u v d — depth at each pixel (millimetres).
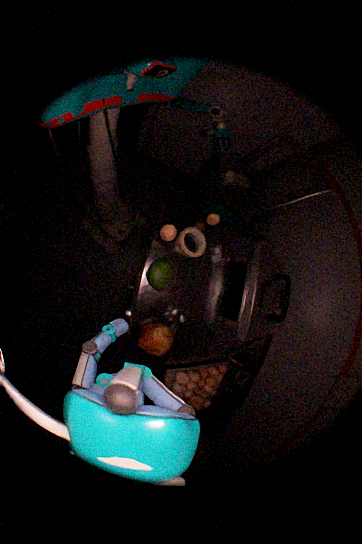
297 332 484
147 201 1164
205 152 887
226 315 461
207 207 651
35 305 566
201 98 279
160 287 276
